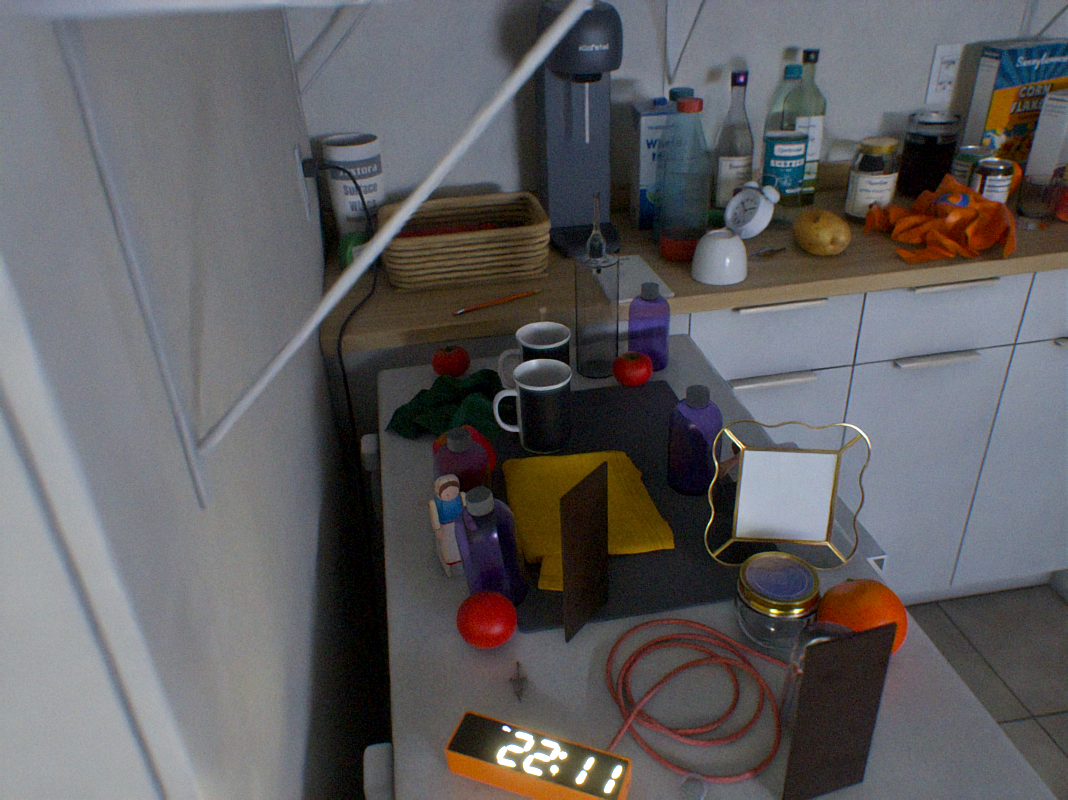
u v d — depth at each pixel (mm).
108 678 364
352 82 1627
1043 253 1521
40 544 326
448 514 900
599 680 802
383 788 747
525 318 1398
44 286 310
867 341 1564
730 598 883
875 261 1526
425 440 1175
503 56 1651
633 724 759
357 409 1450
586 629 859
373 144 1587
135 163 497
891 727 746
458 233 1457
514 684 798
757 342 1524
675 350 1374
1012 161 1747
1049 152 1685
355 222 1632
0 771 378
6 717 364
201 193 658
